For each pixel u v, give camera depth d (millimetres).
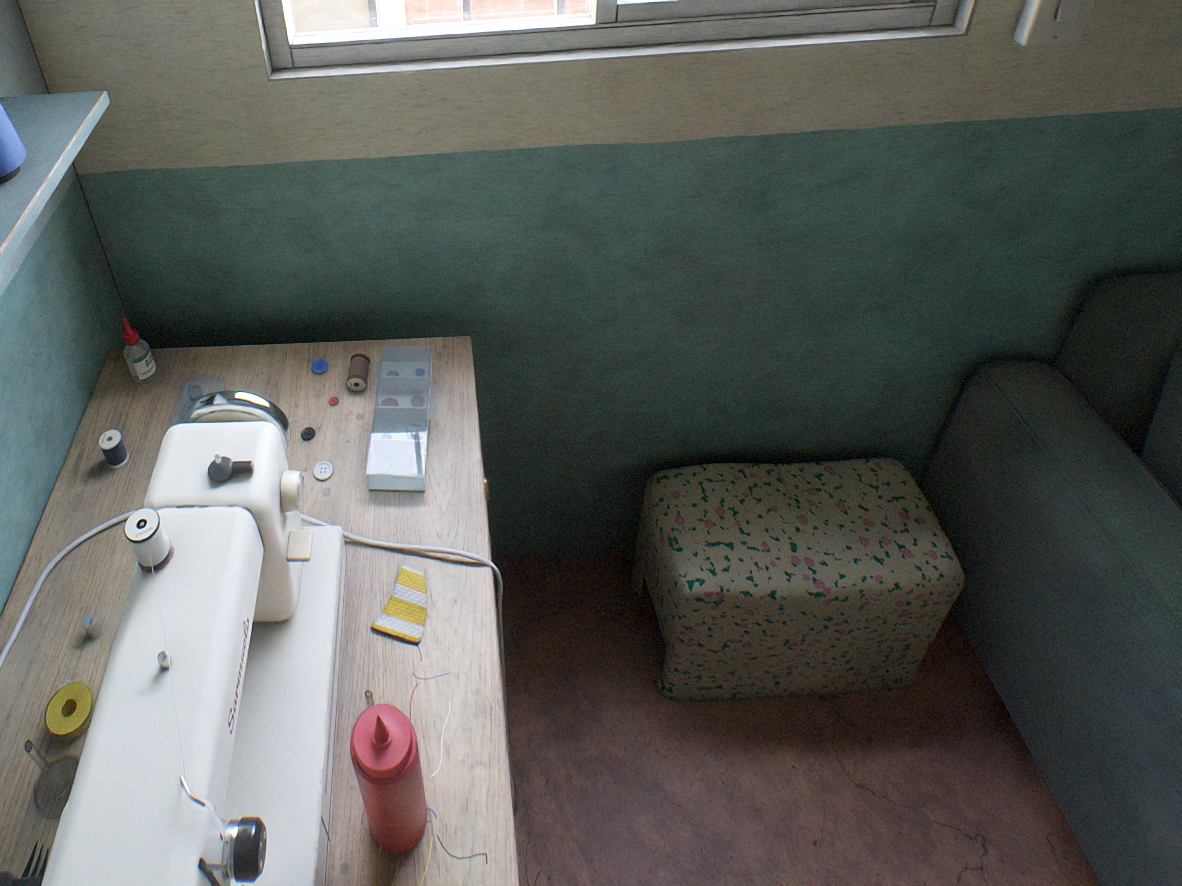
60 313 1048
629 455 1418
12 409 918
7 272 925
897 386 1313
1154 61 991
